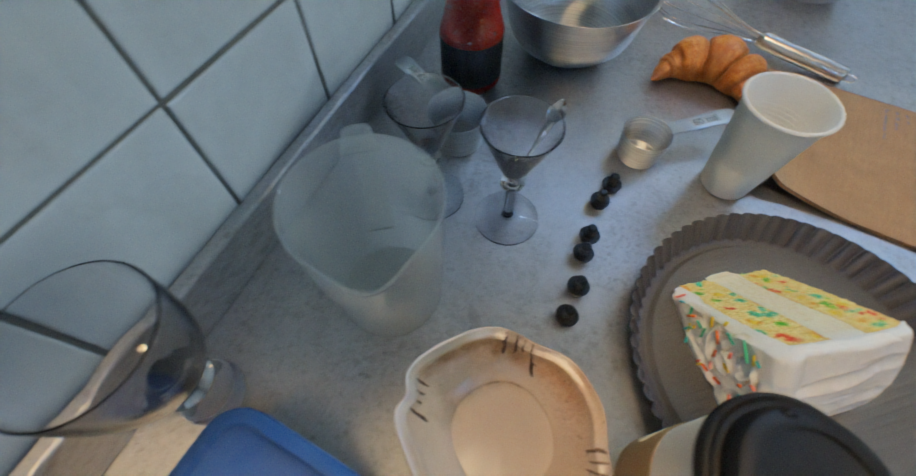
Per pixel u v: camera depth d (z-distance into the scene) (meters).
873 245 0.407
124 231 0.281
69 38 0.217
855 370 0.265
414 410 0.297
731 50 0.488
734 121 0.379
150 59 0.258
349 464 0.315
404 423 0.286
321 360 0.355
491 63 0.477
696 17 0.608
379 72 0.485
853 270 0.385
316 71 0.408
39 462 0.265
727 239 0.411
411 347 0.360
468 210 0.434
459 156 0.469
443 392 0.317
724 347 0.311
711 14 0.612
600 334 0.364
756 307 0.324
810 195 0.428
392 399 0.338
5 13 0.192
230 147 0.341
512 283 0.390
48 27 0.208
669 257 0.396
